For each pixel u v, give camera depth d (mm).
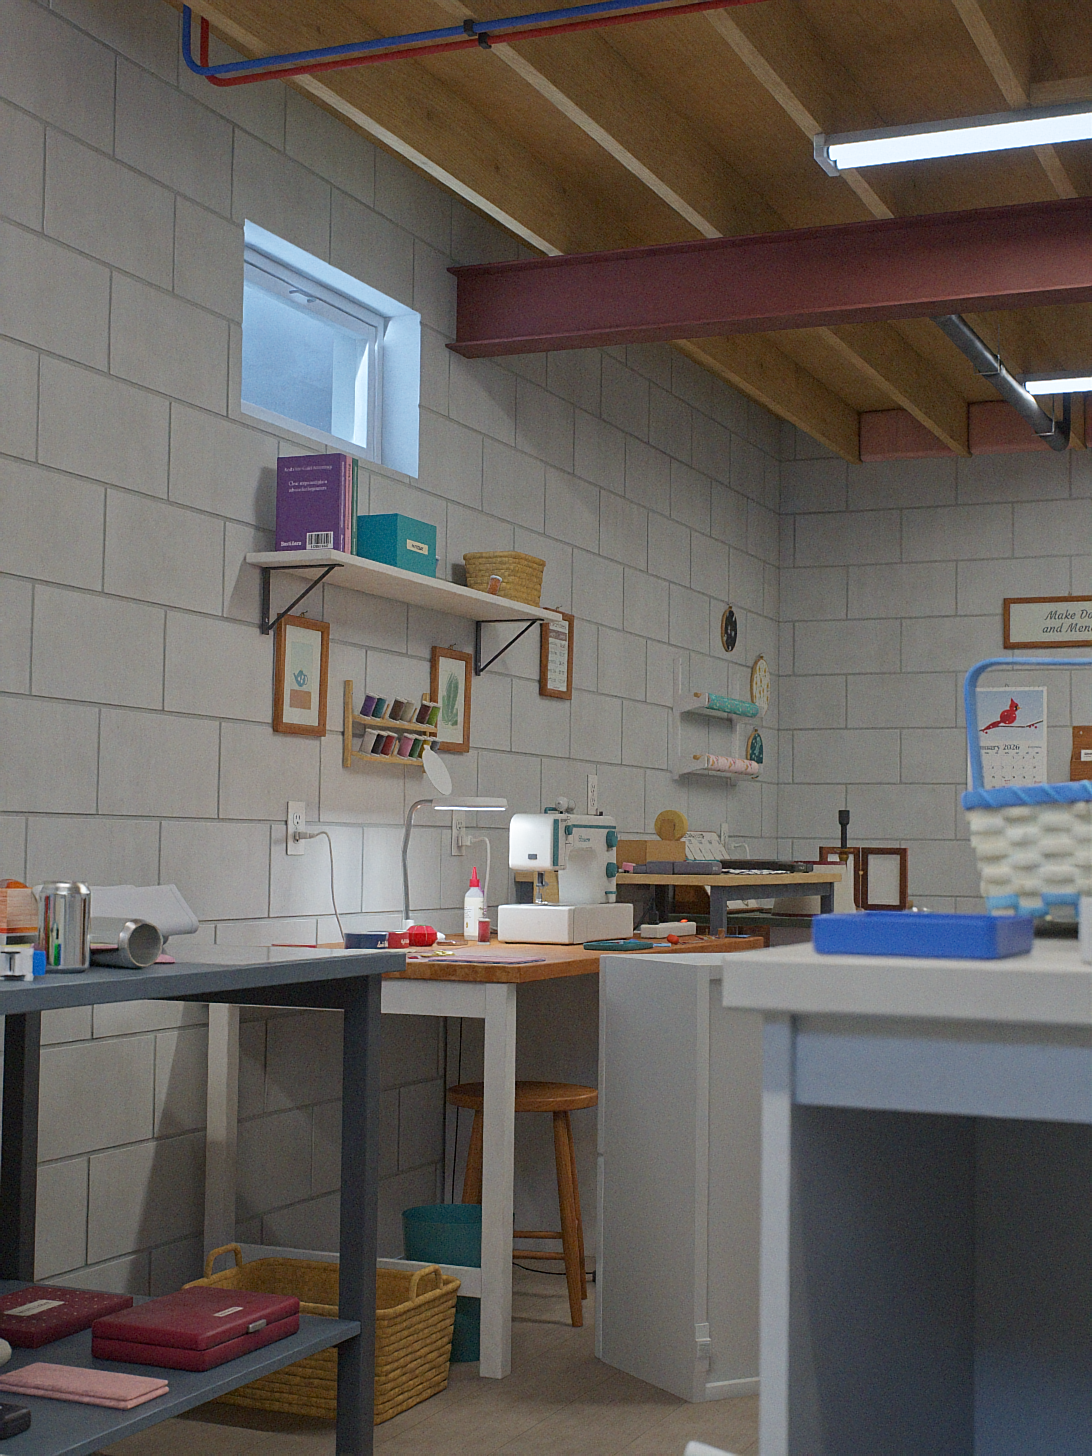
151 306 3882
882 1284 1527
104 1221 3719
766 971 1297
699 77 4279
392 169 4800
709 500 6917
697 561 6797
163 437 3916
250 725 4199
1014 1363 1816
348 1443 3111
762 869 6006
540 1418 3453
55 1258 3586
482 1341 3718
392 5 3934
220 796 4090
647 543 6366
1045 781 7218
